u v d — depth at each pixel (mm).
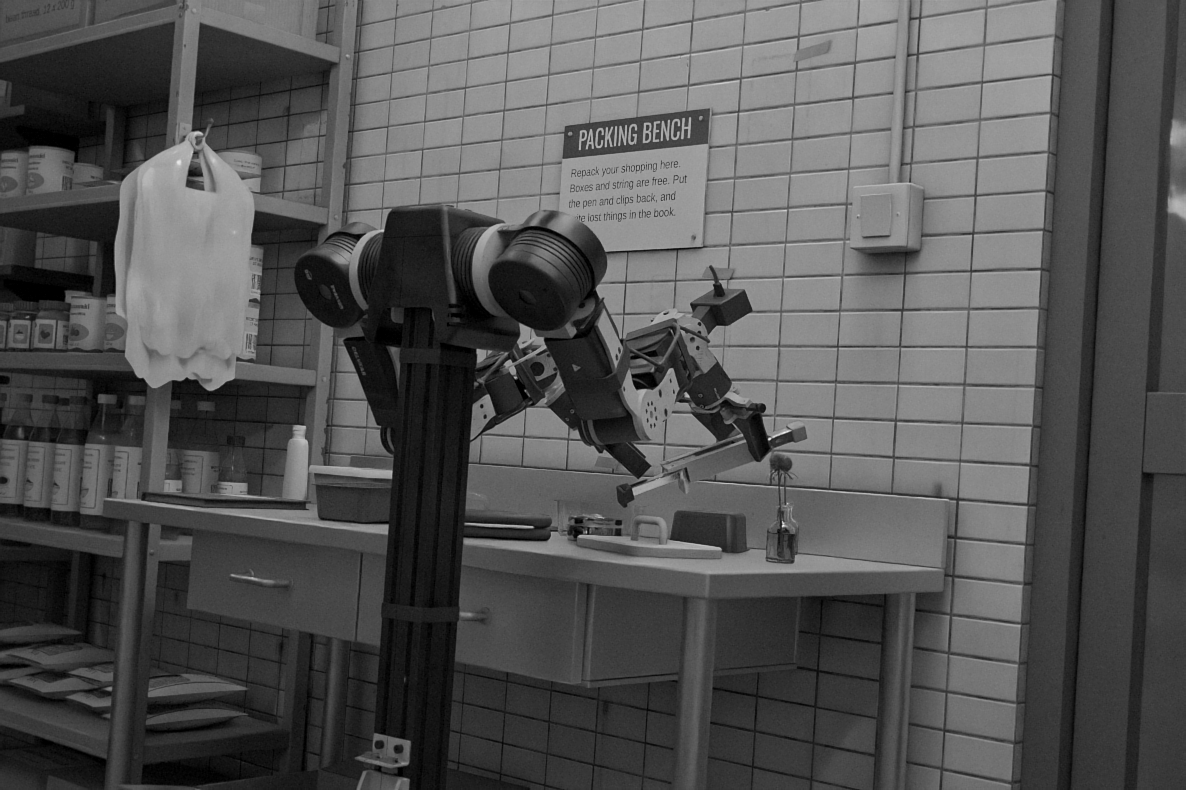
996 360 2061
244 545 2285
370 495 2217
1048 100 2038
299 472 2691
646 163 2477
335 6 2970
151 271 2600
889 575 1963
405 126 2874
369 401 1952
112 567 3411
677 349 1938
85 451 2922
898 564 2098
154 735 2782
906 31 2173
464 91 2776
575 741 2497
